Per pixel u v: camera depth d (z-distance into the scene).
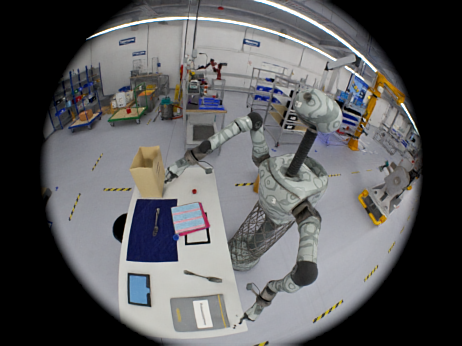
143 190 0.803
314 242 0.341
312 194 0.498
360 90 2.842
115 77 5.011
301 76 7.053
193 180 1.023
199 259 0.627
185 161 0.528
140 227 0.686
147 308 0.377
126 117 3.069
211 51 5.528
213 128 3.040
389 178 1.630
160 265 0.562
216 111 2.165
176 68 5.726
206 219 0.801
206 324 0.375
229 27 4.823
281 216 0.596
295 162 0.509
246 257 1.274
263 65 6.401
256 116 0.512
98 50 3.644
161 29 4.211
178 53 5.252
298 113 0.380
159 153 0.870
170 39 4.681
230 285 0.547
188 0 2.937
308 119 0.354
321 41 4.746
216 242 0.712
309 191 0.493
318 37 5.326
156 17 2.906
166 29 4.282
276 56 6.121
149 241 0.640
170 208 0.821
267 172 0.583
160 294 0.452
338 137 4.473
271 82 4.272
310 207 0.467
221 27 4.771
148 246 0.618
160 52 4.981
